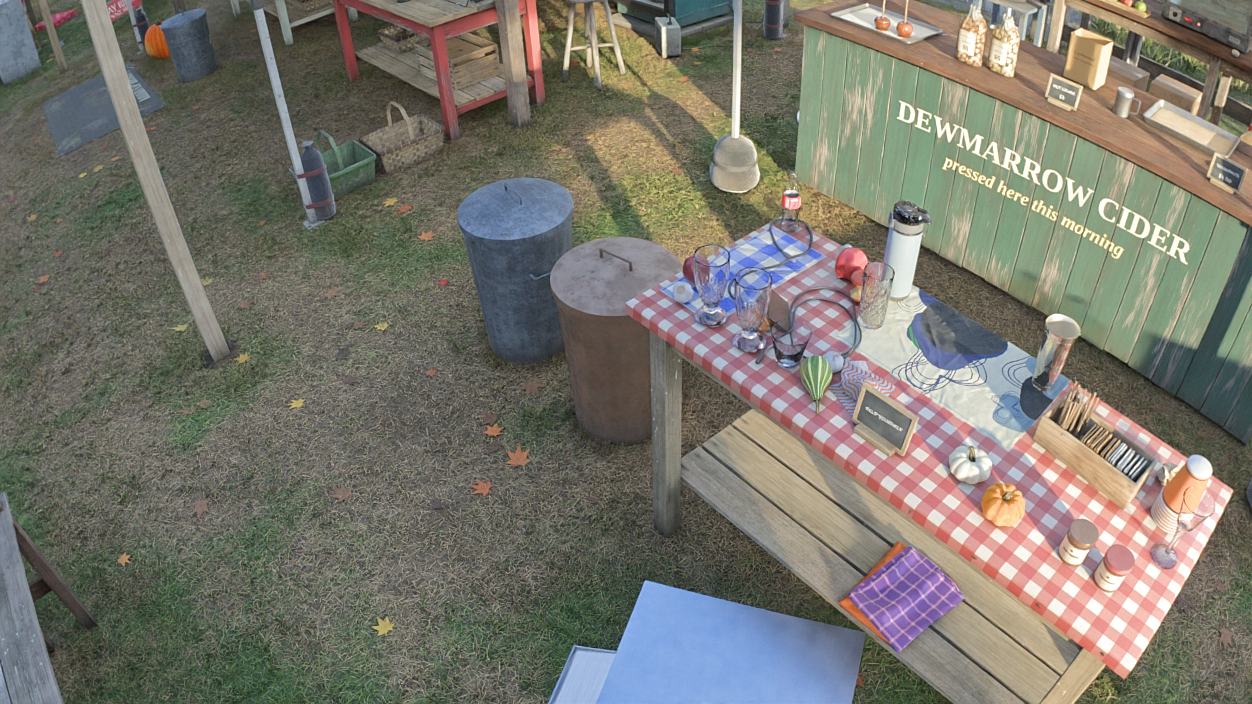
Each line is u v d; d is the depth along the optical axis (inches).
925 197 139.30
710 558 101.26
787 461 99.58
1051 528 59.13
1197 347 107.21
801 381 72.63
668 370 85.44
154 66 252.87
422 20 165.76
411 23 175.59
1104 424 62.80
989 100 119.00
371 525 107.92
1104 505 60.11
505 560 103.00
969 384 71.06
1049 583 55.59
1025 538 58.74
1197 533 56.88
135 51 270.97
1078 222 116.24
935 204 138.21
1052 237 121.59
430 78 195.02
